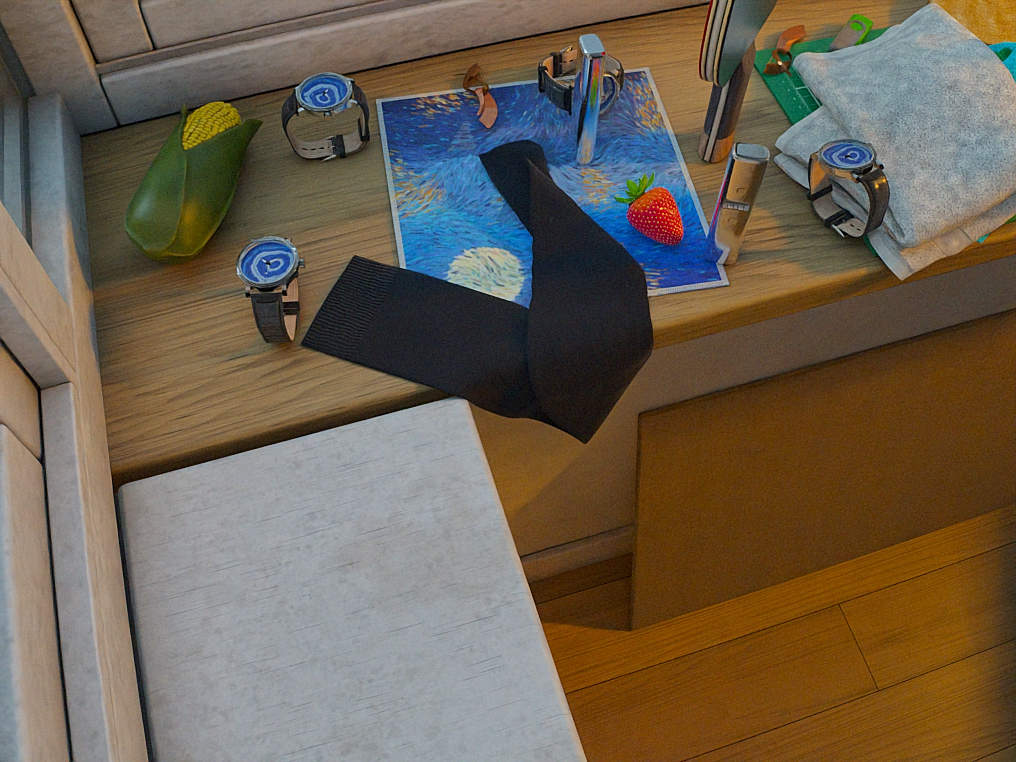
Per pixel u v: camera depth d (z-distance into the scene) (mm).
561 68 758
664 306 654
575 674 1435
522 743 516
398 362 627
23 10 628
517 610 553
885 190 637
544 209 672
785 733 1391
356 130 722
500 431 1064
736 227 633
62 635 479
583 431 681
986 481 1484
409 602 554
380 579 561
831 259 676
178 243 630
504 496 1221
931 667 1439
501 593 558
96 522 532
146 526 576
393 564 566
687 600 1448
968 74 667
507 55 777
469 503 585
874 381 1209
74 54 671
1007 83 658
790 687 1425
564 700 529
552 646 1456
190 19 693
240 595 555
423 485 591
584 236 666
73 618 484
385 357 629
